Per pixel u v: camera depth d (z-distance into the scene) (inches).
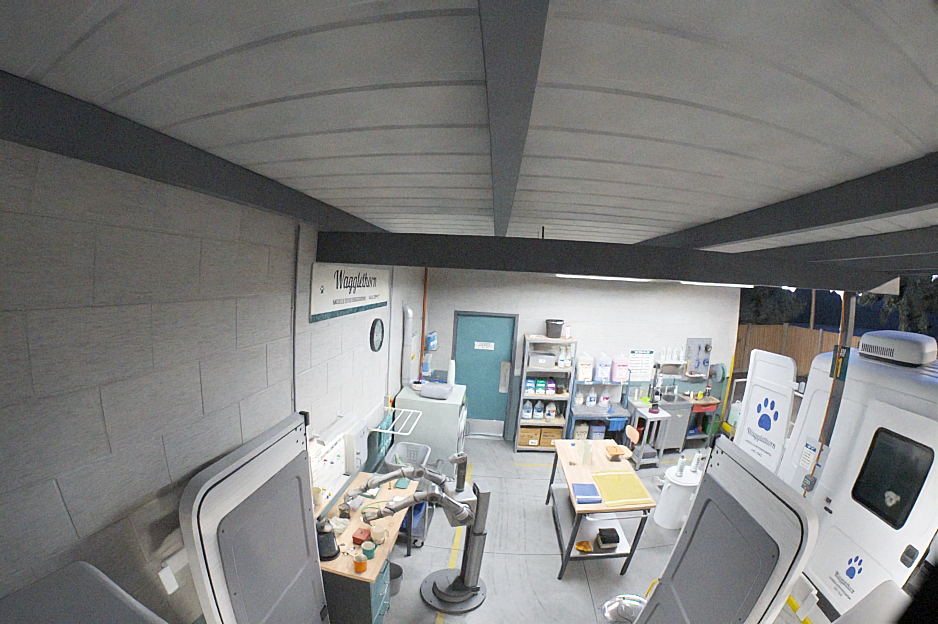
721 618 23.18
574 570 93.70
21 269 18.27
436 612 77.89
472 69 21.46
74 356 24.52
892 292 48.46
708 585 31.00
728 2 9.64
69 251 24.13
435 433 141.16
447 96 25.66
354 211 80.51
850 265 63.51
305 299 76.69
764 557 22.27
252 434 56.59
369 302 116.90
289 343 70.39
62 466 20.07
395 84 24.35
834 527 38.81
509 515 133.68
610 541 91.09
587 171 40.66
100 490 24.25
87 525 20.56
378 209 76.96
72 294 24.68
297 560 50.55
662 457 172.64
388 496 97.35
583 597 78.97
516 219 79.67
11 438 14.60
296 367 73.20
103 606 8.54
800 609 10.65
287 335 69.64
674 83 18.44
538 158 38.25
